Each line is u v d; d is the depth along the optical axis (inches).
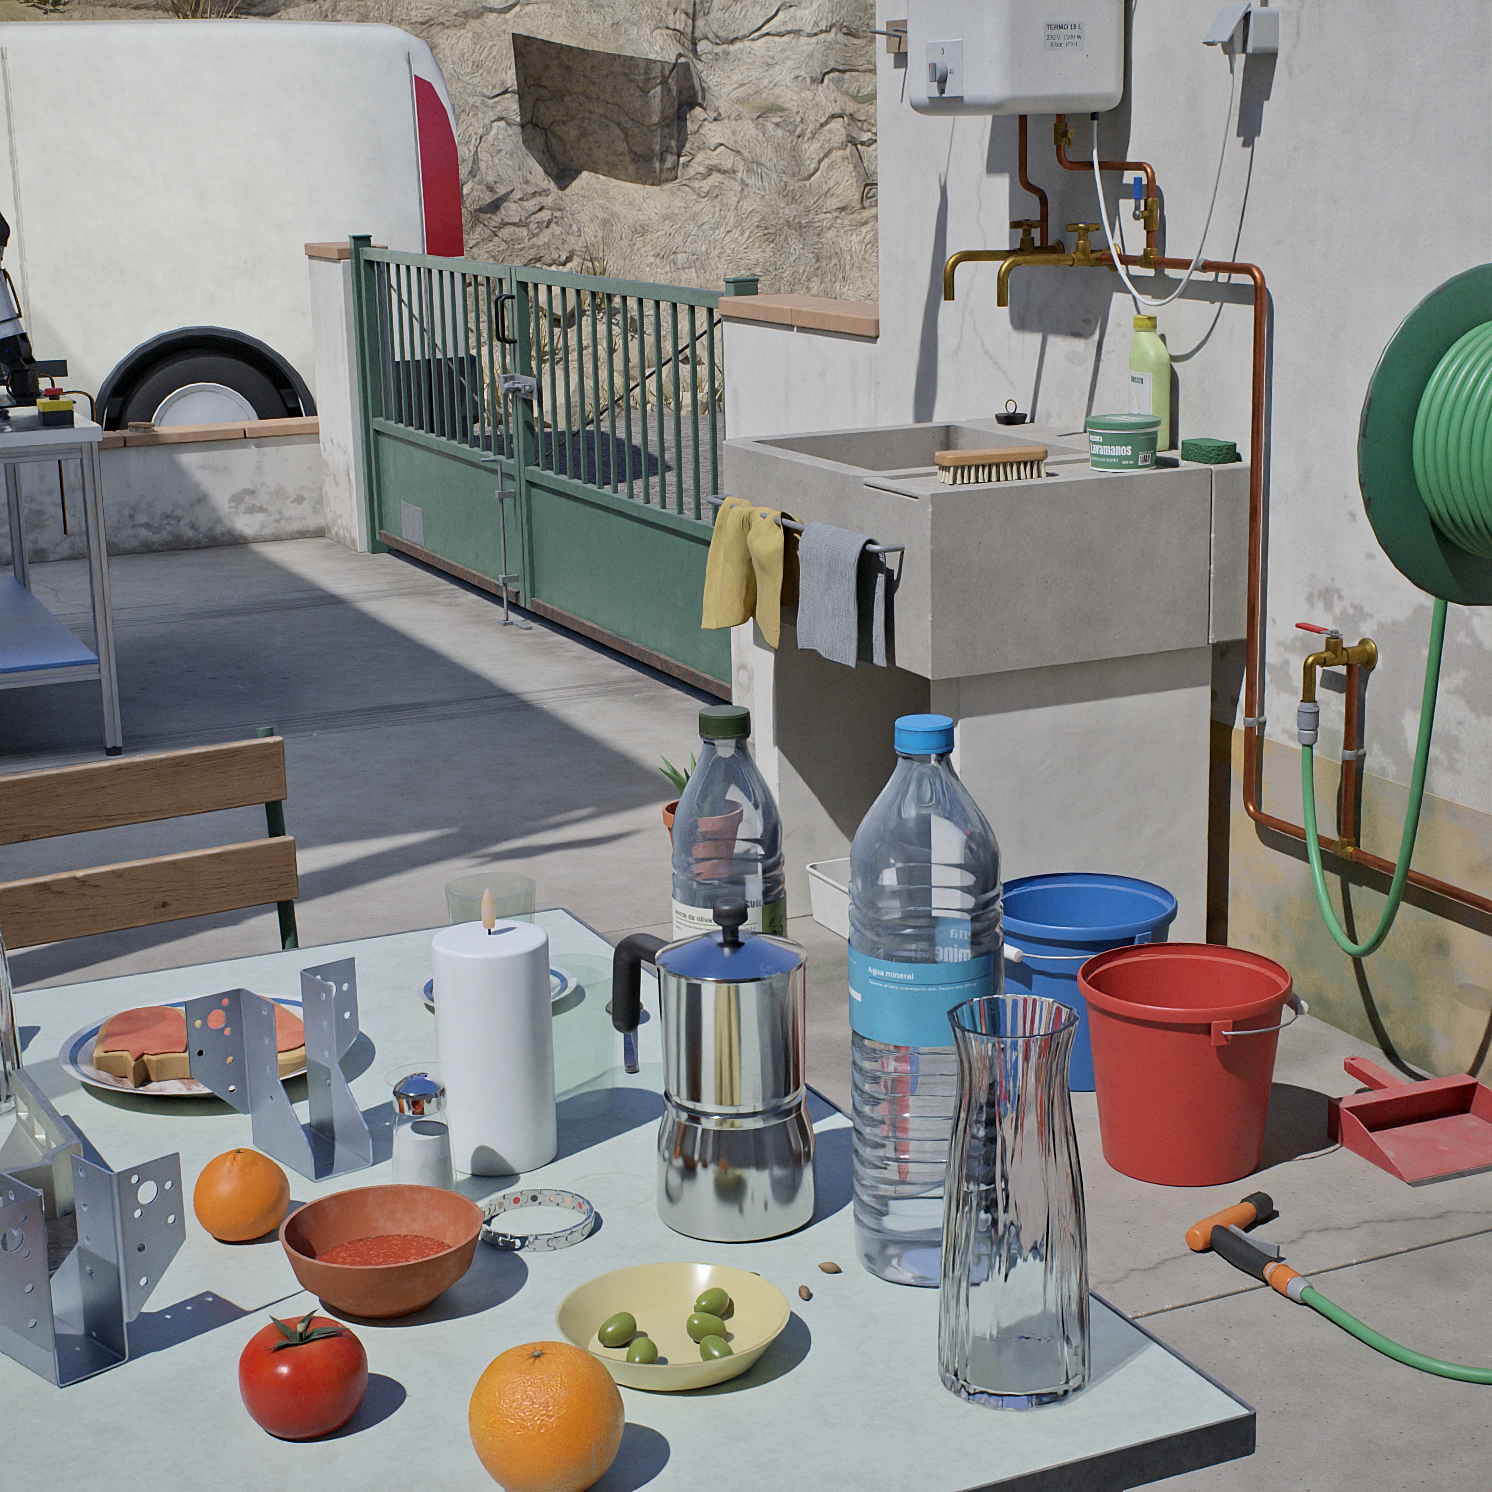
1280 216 154.84
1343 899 157.21
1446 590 124.54
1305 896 160.69
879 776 184.00
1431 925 149.92
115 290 360.10
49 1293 54.57
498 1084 65.14
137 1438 53.08
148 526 345.67
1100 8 164.37
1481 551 121.77
